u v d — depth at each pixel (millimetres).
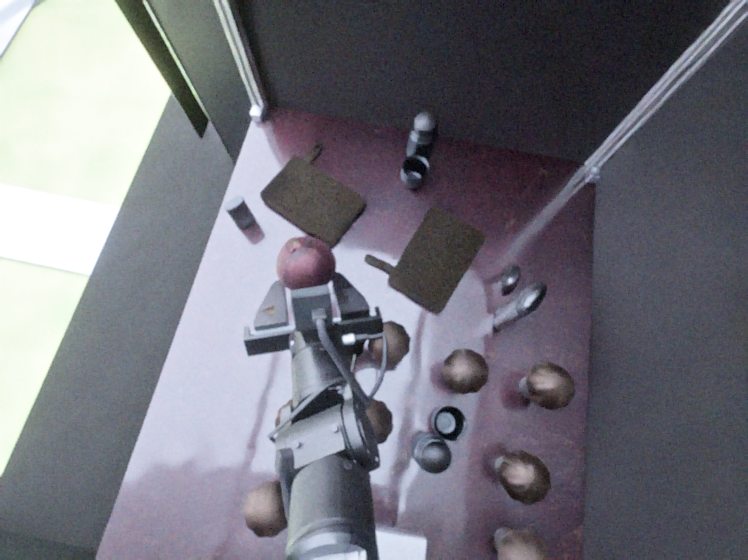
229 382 569
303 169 656
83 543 1117
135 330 1303
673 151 486
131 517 516
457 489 529
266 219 649
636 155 565
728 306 364
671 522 379
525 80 556
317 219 630
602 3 440
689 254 425
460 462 539
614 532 456
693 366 390
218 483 529
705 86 452
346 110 689
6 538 1076
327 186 646
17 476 1168
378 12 506
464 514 520
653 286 473
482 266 626
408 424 553
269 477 532
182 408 558
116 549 505
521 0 456
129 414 1223
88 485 1162
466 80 577
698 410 374
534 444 546
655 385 437
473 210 656
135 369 1265
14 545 1050
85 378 1255
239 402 561
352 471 267
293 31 560
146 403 1233
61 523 1132
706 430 361
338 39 557
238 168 678
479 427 553
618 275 551
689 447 376
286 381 570
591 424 544
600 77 527
